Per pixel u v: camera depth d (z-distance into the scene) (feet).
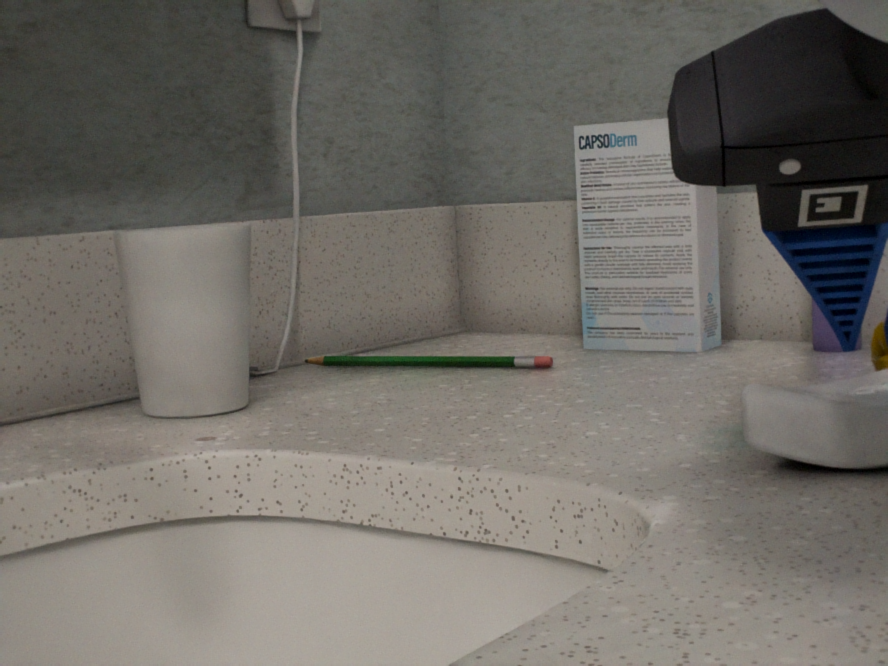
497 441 1.913
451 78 3.402
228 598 1.983
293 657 1.951
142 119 2.634
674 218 2.745
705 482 1.587
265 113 2.909
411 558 1.832
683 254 2.743
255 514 1.957
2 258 2.309
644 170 2.770
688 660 1.008
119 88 2.587
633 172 2.784
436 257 3.308
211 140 2.783
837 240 1.293
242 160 2.856
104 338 2.489
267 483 1.945
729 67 1.175
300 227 2.911
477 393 2.368
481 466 1.748
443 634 1.800
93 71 2.536
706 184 1.195
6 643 1.821
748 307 2.912
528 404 2.220
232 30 2.824
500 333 3.309
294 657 1.950
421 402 2.302
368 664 1.881
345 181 3.125
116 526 1.921
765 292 2.883
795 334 2.852
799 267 1.344
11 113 2.393
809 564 1.236
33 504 1.838
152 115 2.654
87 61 2.524
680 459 1.724
